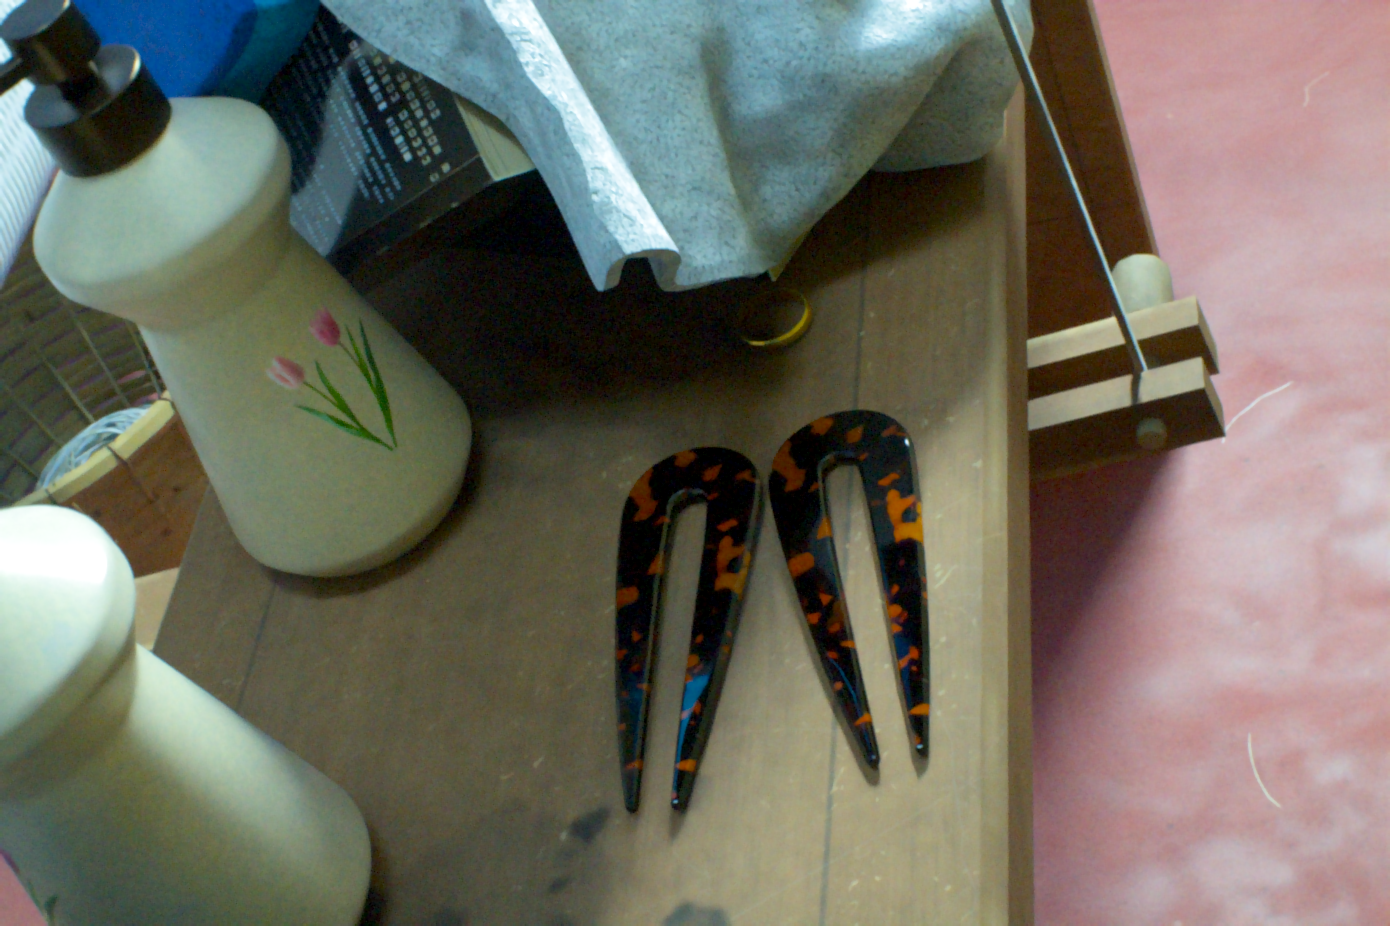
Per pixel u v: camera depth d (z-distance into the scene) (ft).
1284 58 4.708
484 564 1.837
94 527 1.398
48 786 1.378
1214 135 4.617
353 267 1.839
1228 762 3.539
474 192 1.673
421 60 1.627
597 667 1.707
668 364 1.931
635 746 1.615
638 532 1.771
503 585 1.811
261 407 1.736
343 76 1.733
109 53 1.623
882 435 1.752
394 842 1.657
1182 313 2.313
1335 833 3.381
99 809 1.402
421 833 1.654
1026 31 1.850
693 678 1.640
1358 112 4.504
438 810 1.664
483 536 1.862
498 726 1.702
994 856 1.465
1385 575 3.681
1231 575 3.798
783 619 1.671
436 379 1.879
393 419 1.801
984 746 1.523
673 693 1.660
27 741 1.308
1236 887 3.379
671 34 1.742
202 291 1.638
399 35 1.628
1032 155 3.653
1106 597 3.865
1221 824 3.465
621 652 1.685
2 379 5.209
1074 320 3.941
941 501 1.697
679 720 1.618
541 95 1.561
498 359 2.025
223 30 1.676
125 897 1.442
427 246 1.897
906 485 1.703
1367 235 4.250
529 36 1.573
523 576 1.809
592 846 1.585
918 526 1.671
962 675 1.571
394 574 1.869
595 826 1.595
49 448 5.280
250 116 1.676
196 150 1.623
